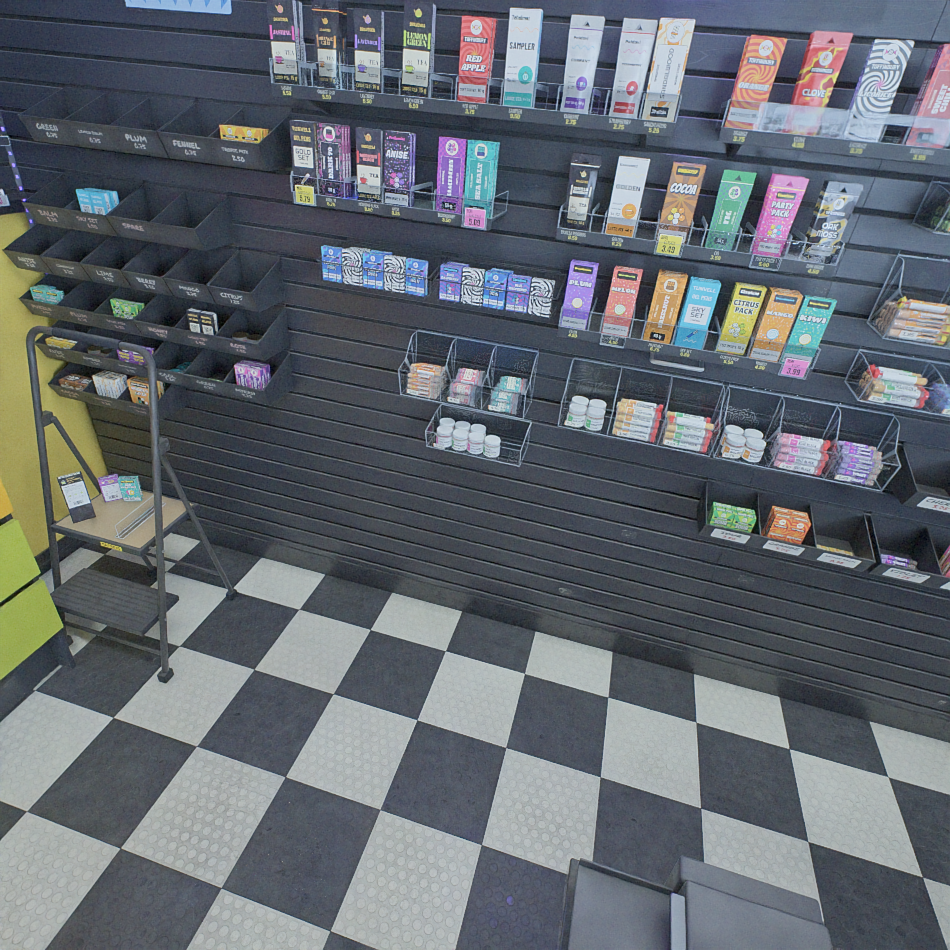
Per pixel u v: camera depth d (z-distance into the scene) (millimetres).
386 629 2205
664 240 1299
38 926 1361
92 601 1879
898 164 1257
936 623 1780
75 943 1340
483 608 2272
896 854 1662
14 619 1675
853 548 1682
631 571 1994
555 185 1459
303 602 2285
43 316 1952
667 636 2095
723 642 2040
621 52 1165
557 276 1566
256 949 1359
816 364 1503
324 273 1599
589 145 1397
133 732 1778
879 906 1545
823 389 1529
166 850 1516
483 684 2032
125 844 1520
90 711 1825
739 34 1233
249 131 1465
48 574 2297
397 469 2047
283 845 1549
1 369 1972
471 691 2004
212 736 1789
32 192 1902
